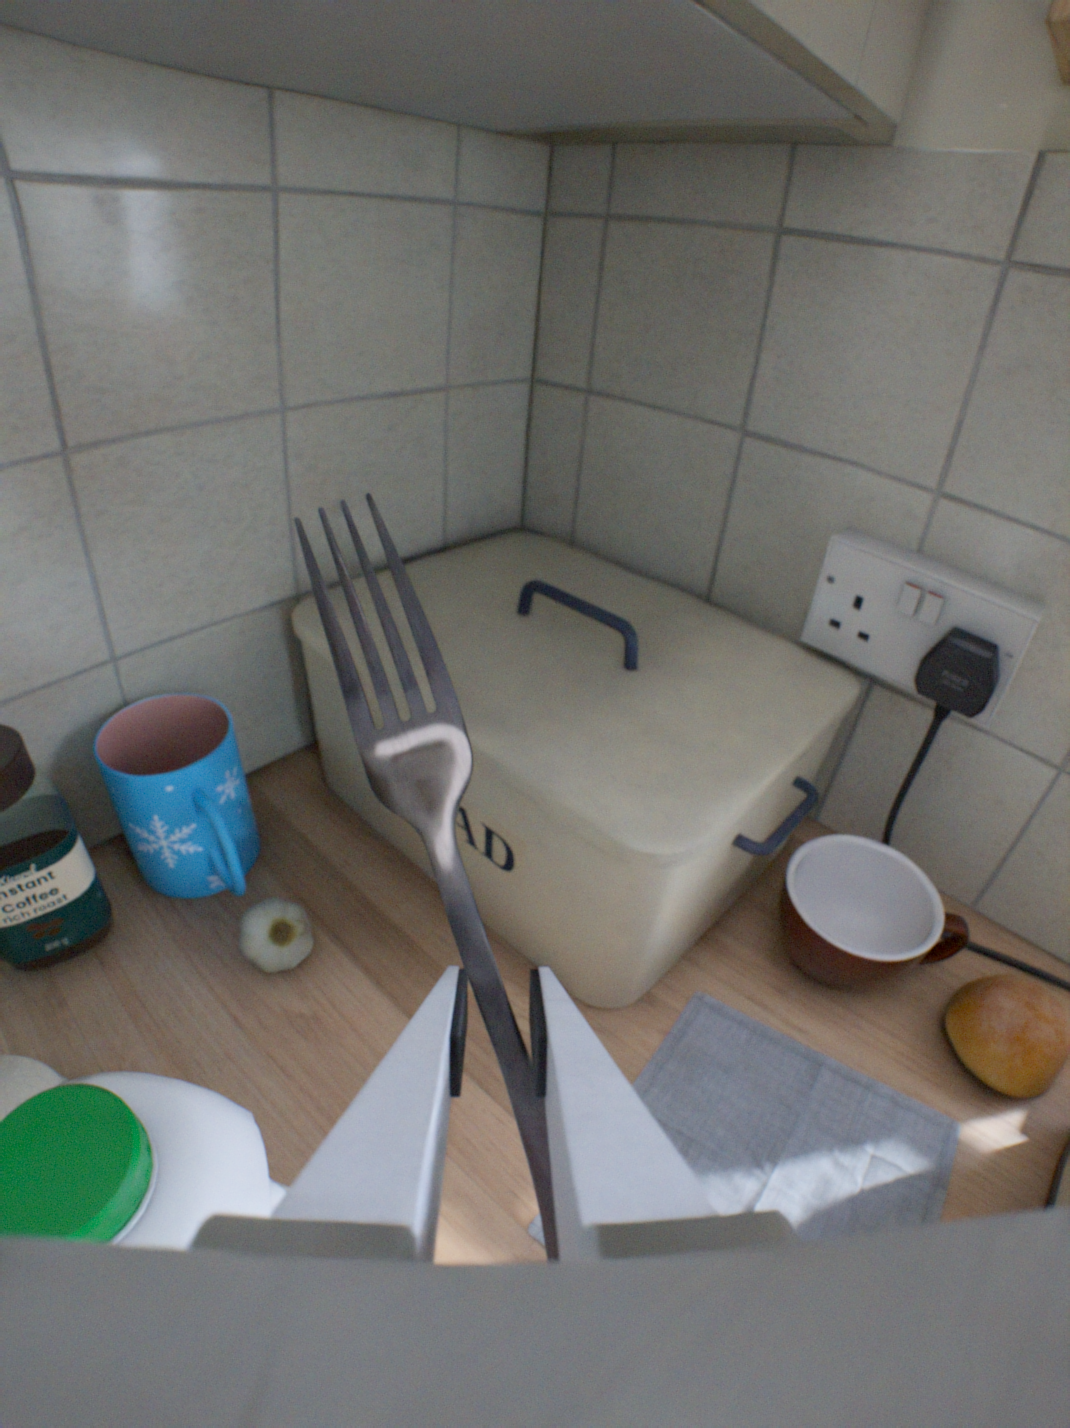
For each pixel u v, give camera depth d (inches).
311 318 17.67
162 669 19.32
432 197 18.26
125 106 12.04
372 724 6.39
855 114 12.44
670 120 15.08
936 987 18.07
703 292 19.08
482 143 18.37
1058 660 16.27
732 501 21.36
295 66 12.17
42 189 11.76
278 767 23.95
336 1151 3.04
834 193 15.41
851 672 19.44
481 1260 12.01
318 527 21.21
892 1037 16.73
